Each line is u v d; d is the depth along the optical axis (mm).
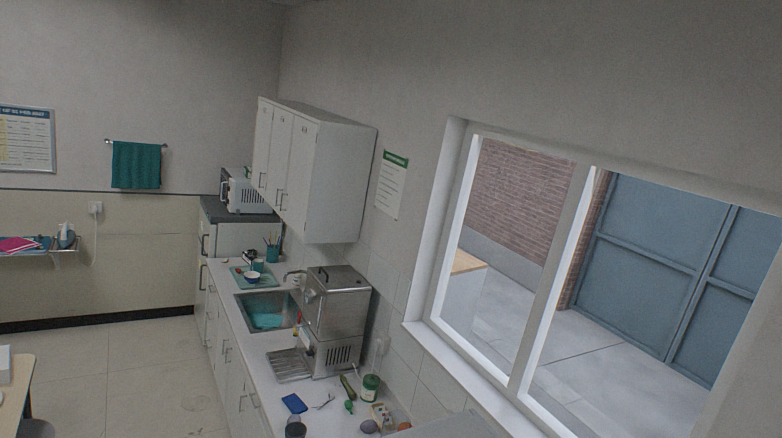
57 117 2968
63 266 3297
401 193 2054
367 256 2325
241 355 2253
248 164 3766
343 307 2083
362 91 2385
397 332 2074
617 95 1162
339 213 2287
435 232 1950
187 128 3417
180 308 3881
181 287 3832
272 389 2022
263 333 2434
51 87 2896
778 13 874
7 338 3200
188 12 3154
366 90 2347
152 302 3744
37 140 2946
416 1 1950
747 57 919
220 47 3341
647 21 1095
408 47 2005
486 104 1579
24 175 2983
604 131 1194
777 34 876
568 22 1289
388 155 2153
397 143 2085
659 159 1072
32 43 2771
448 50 1761
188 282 3849
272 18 3462
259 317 2873
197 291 3708
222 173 3484
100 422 2664
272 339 2396
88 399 2814
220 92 3452
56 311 3377
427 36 1881
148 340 3495
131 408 2813
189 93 3340
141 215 3460
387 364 2152
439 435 600
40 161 2994
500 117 1521
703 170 990
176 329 3705
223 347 2672
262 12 3409
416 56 1951
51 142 2986
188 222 3670
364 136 2206
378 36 2237
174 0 3085
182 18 3148
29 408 2134
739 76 931
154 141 3328
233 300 2708
